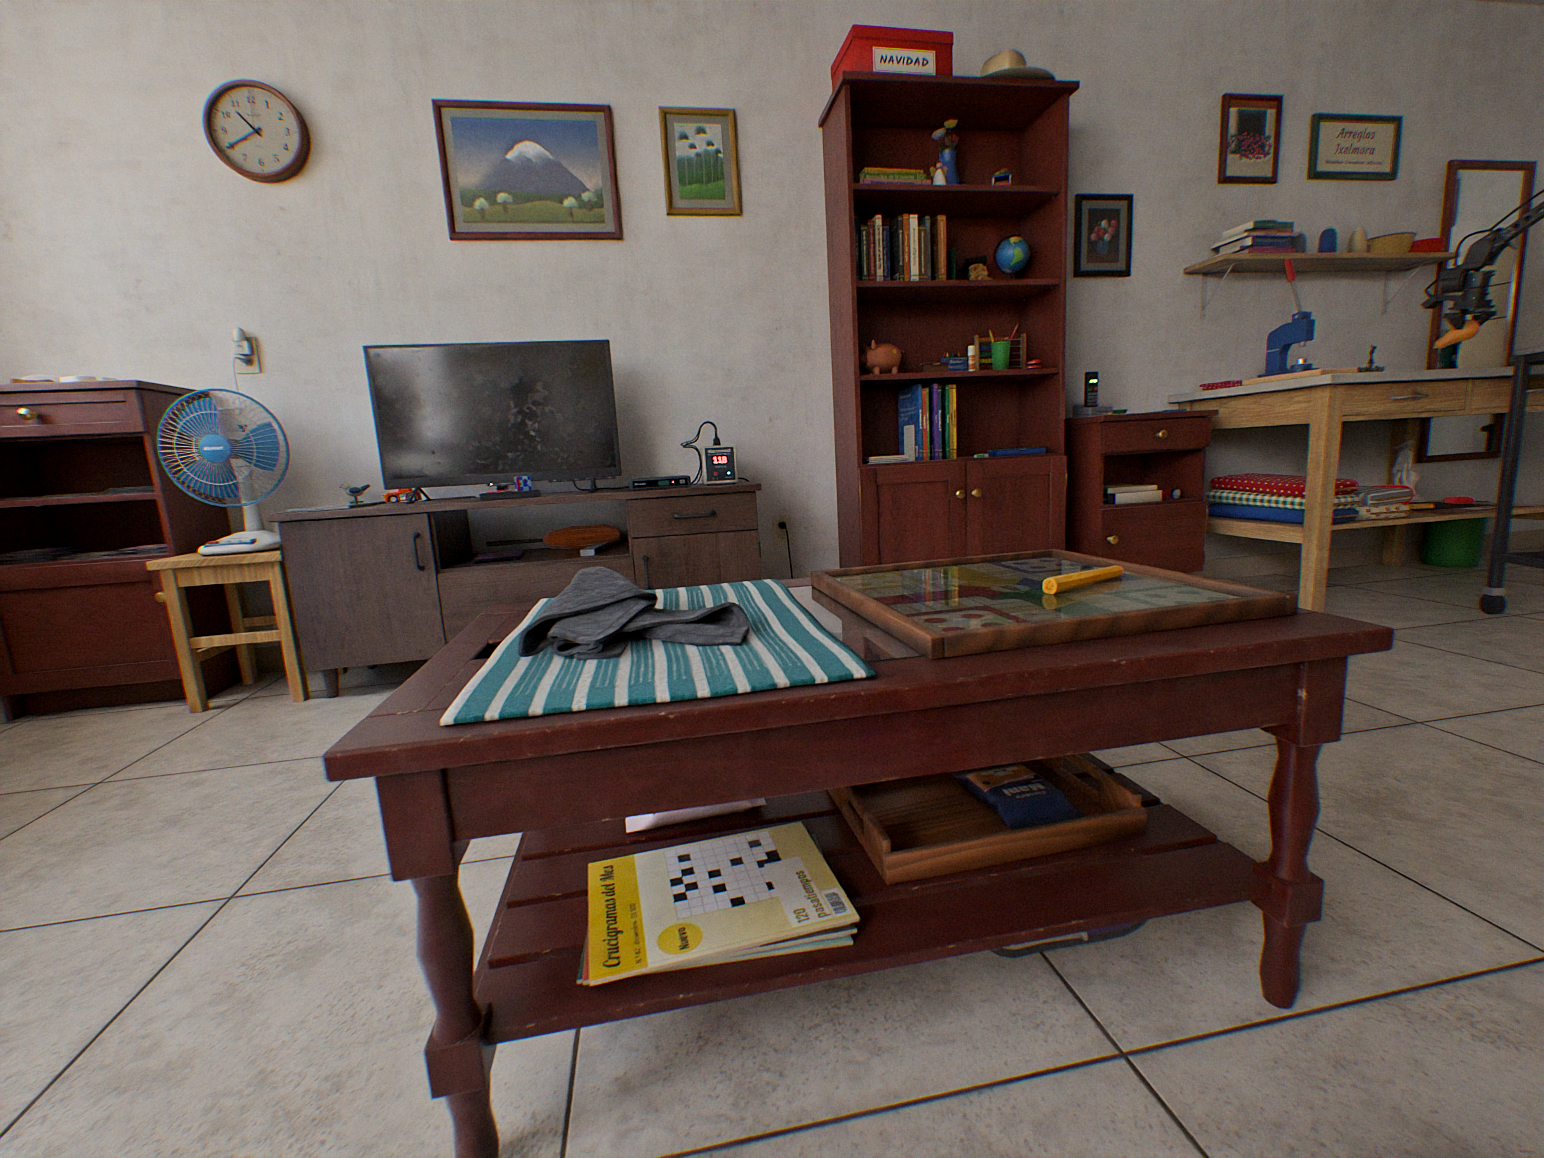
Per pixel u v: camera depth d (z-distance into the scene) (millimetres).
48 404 1884
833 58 2392
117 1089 737
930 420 2455
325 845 1210
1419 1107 638
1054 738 641
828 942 679
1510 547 3273
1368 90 2778
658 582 2117
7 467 2046
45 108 2021
